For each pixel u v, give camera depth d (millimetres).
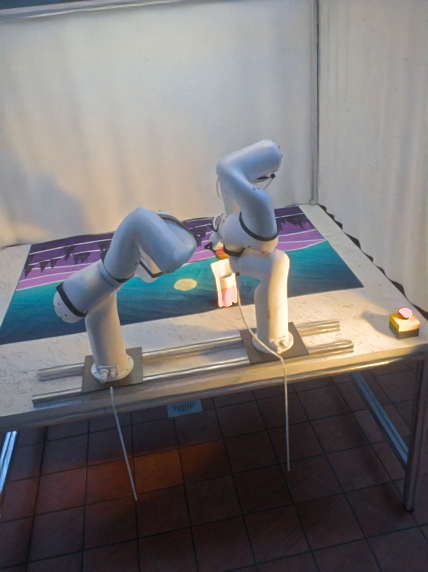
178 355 1657
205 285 2055
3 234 2566
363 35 1903
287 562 1880
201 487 2200
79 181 2501
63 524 2108
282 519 2032
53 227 2579
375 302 1834
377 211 1973
